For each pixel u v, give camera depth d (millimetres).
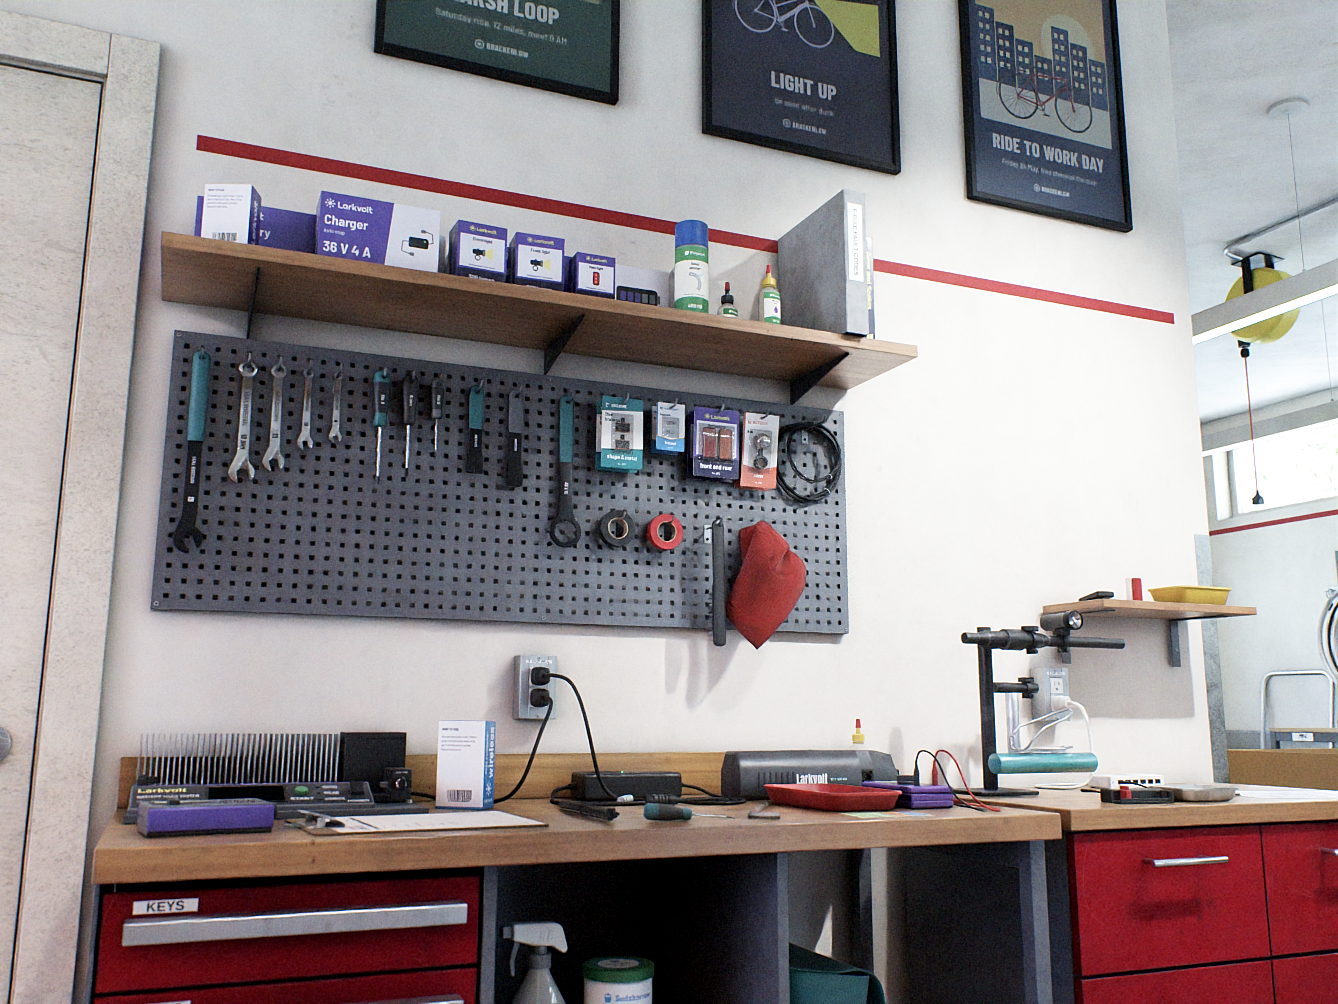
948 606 2540
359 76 2209
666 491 2297
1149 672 2734
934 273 2679
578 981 2055
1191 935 1983
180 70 2079
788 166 2568
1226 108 3783
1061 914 1930
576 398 2254
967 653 2539
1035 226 2828
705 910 1872
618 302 2053
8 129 1952
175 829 1429
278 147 2125
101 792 1841
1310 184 4203
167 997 1341
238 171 2089
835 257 2278
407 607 2059
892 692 2447
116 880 1308
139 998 1330
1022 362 2739
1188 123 3885
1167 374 2920
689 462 2312
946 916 2210
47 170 1965
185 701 1911
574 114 2378
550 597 2168
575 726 2164
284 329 2075
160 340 1989
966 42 2809
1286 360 5891
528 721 2130
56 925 1772
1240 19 3346
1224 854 2042
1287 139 3931
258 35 2145
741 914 1756
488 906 1498
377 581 2046
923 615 2510
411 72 2253
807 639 2388
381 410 2062
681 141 2469
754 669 2329
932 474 2582
